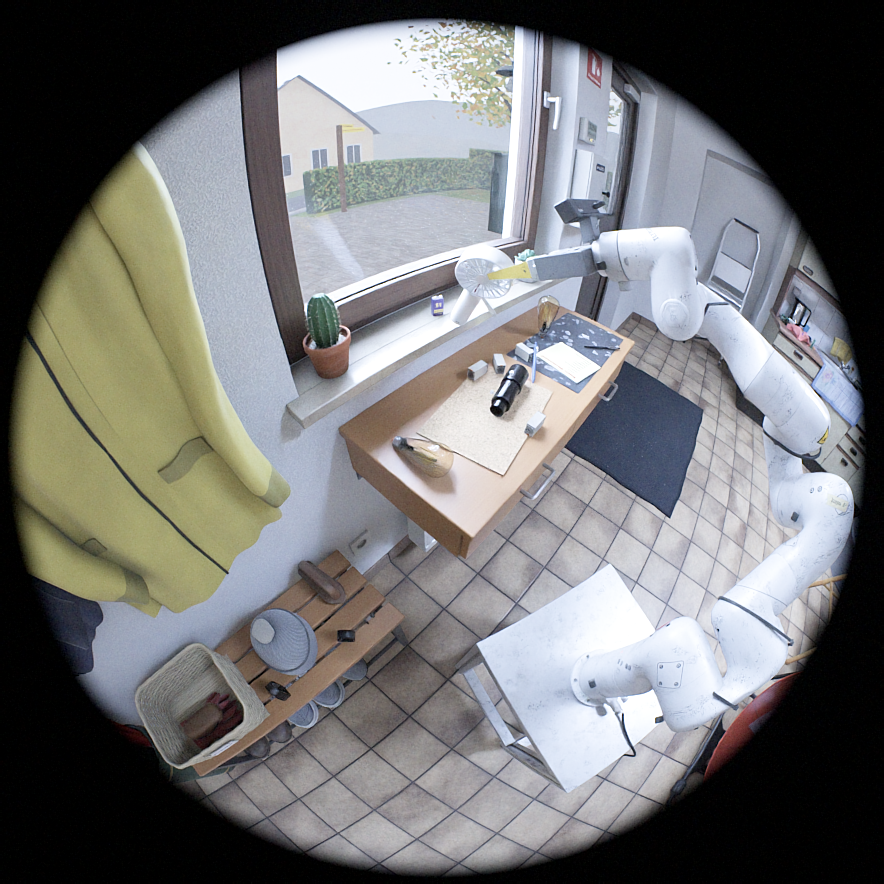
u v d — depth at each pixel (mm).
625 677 358
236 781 640
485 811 665
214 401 315
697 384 2259
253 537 536
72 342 162
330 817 613
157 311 224
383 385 761
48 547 175
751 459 1732
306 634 714
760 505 1476
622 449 1765
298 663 653
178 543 387
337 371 607
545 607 619
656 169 1415
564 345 940
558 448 826
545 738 437
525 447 688
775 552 267
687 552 1336
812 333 1409
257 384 505
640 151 1243
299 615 789
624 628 573
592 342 974
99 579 246
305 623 747
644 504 1532
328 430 701
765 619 224
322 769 763
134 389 260
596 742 415
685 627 300
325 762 787
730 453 1766
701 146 1254
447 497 610
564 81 526
